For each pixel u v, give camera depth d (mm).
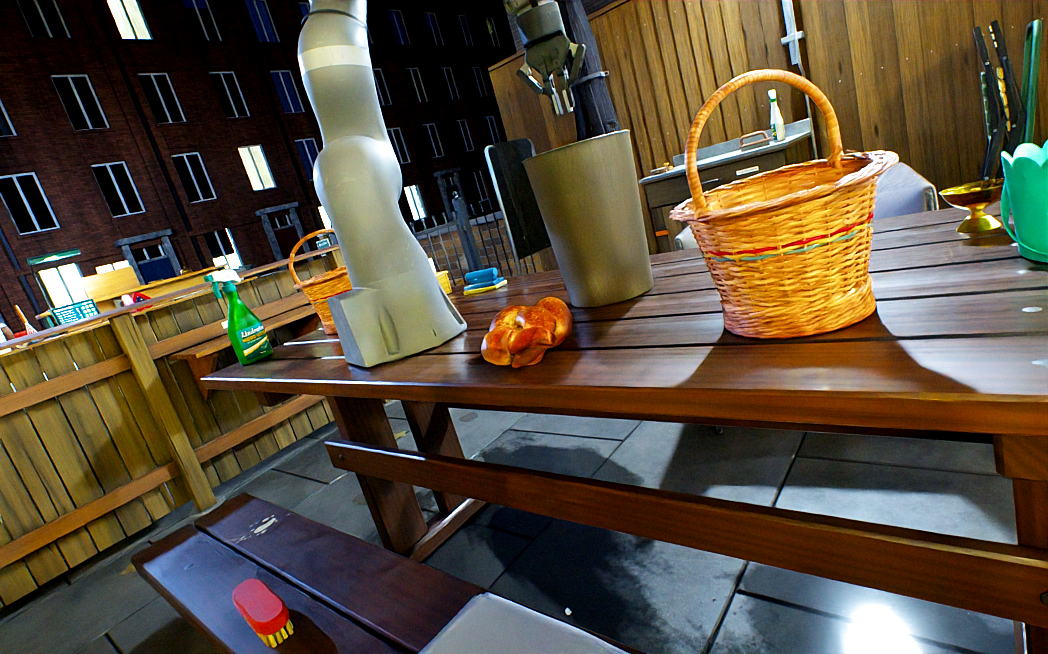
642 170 3862
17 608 2170
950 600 658
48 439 2224
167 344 2530
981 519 1258
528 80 969
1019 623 946
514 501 1126
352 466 1535
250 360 1527
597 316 968
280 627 839
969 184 854
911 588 682
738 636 1146
